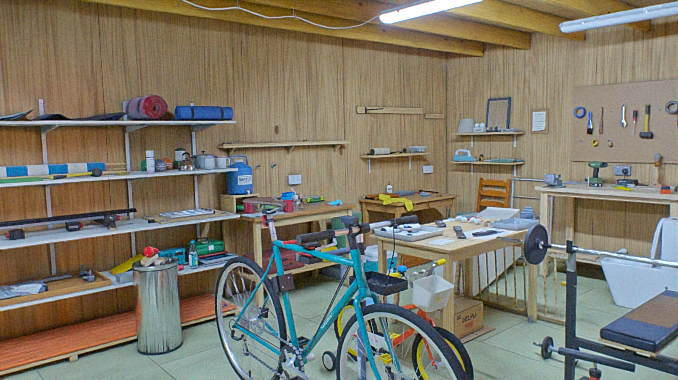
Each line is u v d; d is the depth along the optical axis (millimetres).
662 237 3969
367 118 5770
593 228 5374
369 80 5756
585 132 5331
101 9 3911
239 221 4790
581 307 4232
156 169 3960
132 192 4141
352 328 2041
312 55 5224
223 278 2848
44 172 3579
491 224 3909
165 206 4324
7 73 3546
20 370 3302
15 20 3558
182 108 3865
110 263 4062
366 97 5741
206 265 4077
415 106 6277
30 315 3722
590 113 5236
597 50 5202
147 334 3475
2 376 3223
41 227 3735
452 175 6684
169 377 3157
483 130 6006
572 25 4281
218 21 4537
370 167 5844
